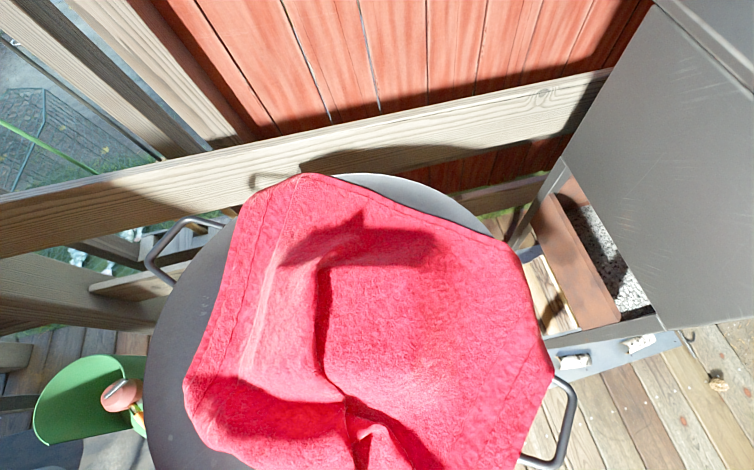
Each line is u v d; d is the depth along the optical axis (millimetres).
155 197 487
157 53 412
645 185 340
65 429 479
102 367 537
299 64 535
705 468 803
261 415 289
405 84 631
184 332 337
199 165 453
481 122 537
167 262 946
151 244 922
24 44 392
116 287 703
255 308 355
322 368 283
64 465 746
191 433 297
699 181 281
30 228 474
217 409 290
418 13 513
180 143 595
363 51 545
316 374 275
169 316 338
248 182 513
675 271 331
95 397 541
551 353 928
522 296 335
